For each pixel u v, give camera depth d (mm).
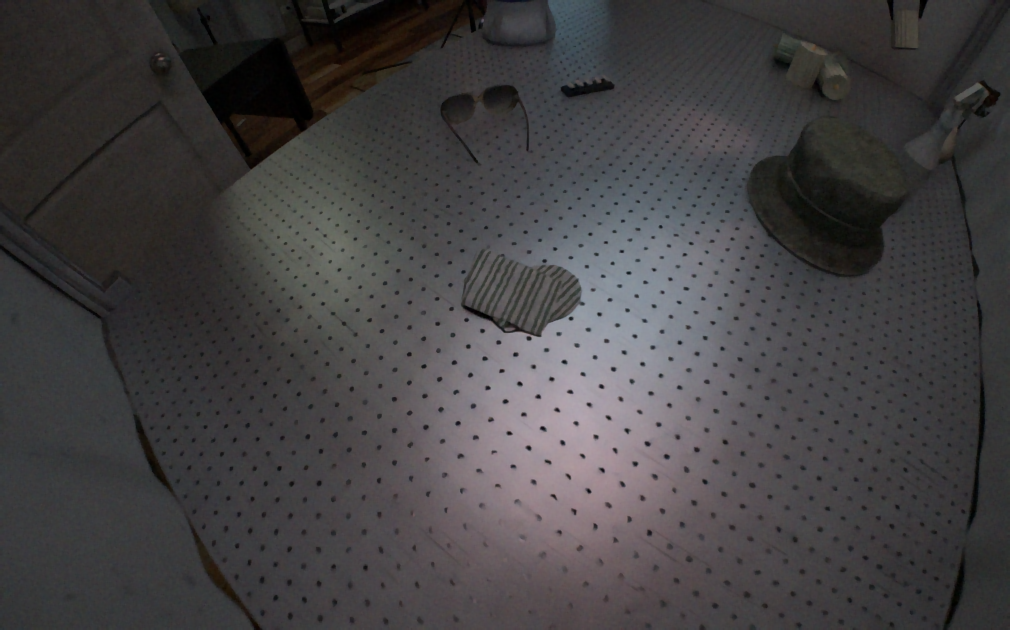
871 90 784
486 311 451
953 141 557
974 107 337
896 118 711
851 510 308
